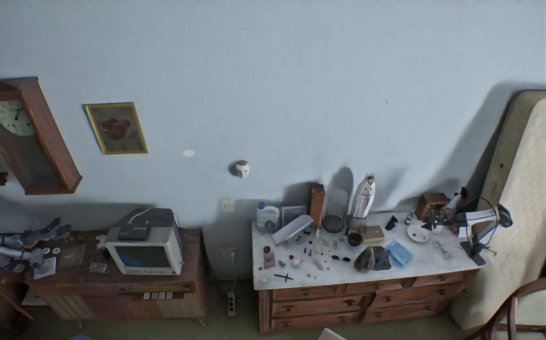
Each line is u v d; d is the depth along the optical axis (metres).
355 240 1.988
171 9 1.235
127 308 2.004
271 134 1.701
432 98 1.630
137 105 1.511
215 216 2.103
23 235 1.596
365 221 2.045
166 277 1.820
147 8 1.221
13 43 1.232
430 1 1.291
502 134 1.756
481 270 2.031
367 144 1.804
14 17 1.162
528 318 1.781
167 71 1.413
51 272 1.780
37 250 1.747
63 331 2.208
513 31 1.397
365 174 1.964
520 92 1.617
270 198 2.032
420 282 1.965
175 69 1.411
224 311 2.424
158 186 1.880
